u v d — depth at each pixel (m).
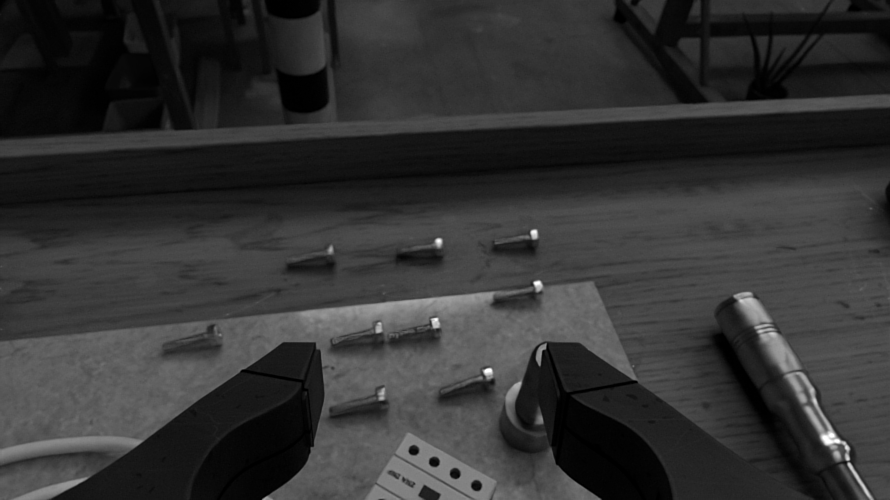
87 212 0.384
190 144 0.376
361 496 0.268
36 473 0.266
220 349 0.316
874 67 2.248
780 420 0.311
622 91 2.016
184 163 0.384
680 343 0.341
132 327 0.326
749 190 0.440
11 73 1.875
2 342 0.311
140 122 1.699
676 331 0.347
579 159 0.443
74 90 1.831
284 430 0.123
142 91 1.697
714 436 0.303
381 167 0.416
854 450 0.273
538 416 0.268
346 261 0.369
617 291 0.365
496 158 0.428
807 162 0.468
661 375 0.326
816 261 0.393
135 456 0.105
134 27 2.007
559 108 1.922
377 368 0.314
